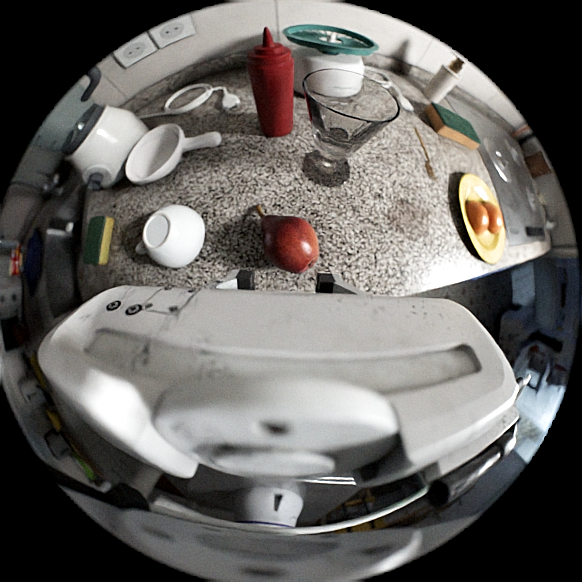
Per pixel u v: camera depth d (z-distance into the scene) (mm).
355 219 273
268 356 55
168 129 223
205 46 139
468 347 52
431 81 167
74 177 266
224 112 257
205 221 278
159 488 1504
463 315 69
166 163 221
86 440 471
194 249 264
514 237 251
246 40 151
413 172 261
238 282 120
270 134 253
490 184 248
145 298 75
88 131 116
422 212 268
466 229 265
